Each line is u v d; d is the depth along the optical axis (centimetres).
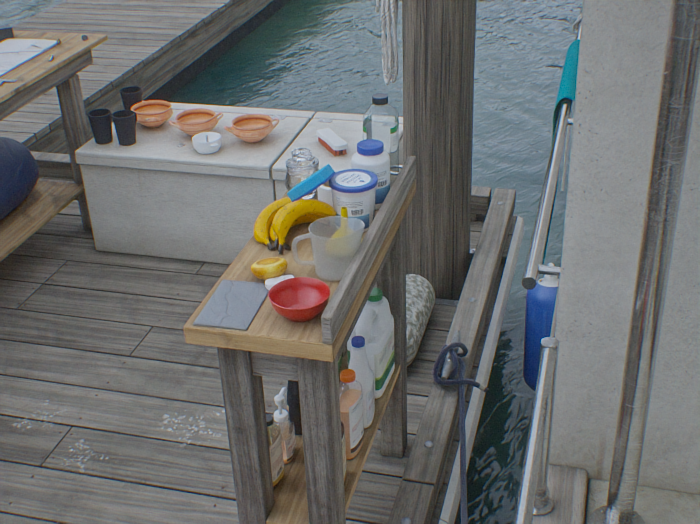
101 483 268.1
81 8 742.0
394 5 314.5
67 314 347.6
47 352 326.5
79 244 395.4
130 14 720.2
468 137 328.6
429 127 322.1
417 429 283.8
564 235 129.1
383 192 222.0
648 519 139.8
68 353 325.5
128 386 307.7
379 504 256.9
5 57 359.8
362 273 192.7
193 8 729.3
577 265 130.8
